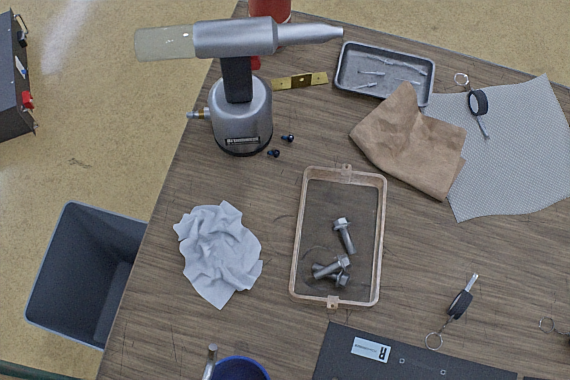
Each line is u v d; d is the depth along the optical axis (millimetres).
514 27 2061
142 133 1846
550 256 805
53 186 1769
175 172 841
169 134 1847
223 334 755
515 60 2000
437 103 896
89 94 1900
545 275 794
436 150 861
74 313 1439
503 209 830
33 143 1826
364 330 761
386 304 775
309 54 925
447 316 770
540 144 874
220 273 774
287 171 846
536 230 820
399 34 2022
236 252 793
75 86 1912
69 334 1349
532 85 917
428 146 863
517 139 876
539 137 879
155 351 743
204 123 872
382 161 841
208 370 367
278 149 859
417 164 844
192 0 2061
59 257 1294
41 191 1762
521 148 870
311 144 863
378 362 741
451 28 2043
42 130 1845
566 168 860
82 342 1156
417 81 908
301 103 889
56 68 1940
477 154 864
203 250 783
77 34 1998
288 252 800
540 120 891
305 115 881
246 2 964
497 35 2041
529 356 749
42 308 1254
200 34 626
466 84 912
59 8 2048
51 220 1726
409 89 826
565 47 2039
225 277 763
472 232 817
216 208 808
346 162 853
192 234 783
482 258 802
